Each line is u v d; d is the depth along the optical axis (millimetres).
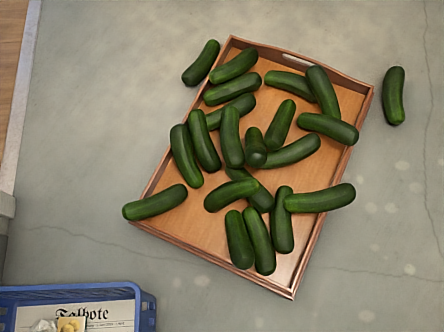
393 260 853
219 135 938
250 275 817
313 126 885
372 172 921
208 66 993
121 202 919
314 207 794
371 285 838
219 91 928
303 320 820
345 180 917
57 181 942
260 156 797
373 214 888
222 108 913
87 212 914
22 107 1010
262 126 941
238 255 747
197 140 869
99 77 1035
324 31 1056
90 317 829
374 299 828
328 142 921
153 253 877
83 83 1030
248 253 749
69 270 872
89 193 929
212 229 864
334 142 921
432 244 861
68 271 871
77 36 1081
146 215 817
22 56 1062
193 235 861
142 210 809
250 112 955
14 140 979
